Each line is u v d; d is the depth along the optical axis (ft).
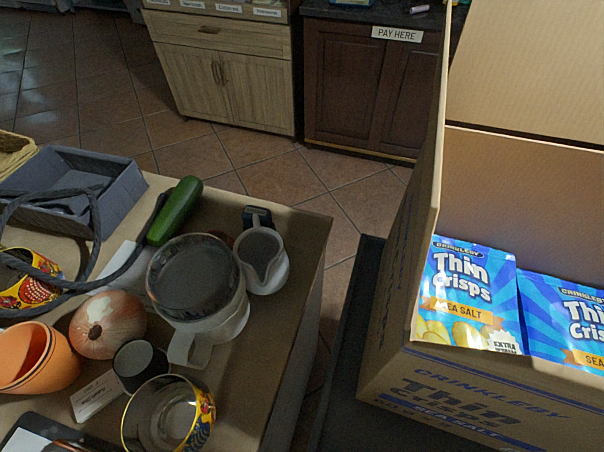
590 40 0.905
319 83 5.410
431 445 1.280
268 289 1.395
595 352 1.261
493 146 1.124
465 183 1.289
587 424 0.699
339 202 5.795
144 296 1.526
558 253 1.427
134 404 1.045
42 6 12.198
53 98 8.230
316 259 1.653
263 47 5.367
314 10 4.379
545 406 0.695
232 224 1.809
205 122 7.458
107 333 1.205
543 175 1.150
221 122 7.298
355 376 1.445
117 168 1.951
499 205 1.321
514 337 1.200
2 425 1.204
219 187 6.081
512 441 1.063
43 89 8.530
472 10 0.952
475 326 1.219
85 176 2.068
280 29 5.023
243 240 1.391
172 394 1.214
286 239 1.737
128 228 1.800
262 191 5.999
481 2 0.936
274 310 1.480
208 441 1.164
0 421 1.212
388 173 6.268
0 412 1.231
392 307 0.969
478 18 0.956
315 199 5.850
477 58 1.005
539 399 0.673
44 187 1.963
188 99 6.839
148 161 6.591
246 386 1.278
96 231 1.564
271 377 1.298
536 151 1.088
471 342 1.182
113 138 7.109
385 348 0.910
